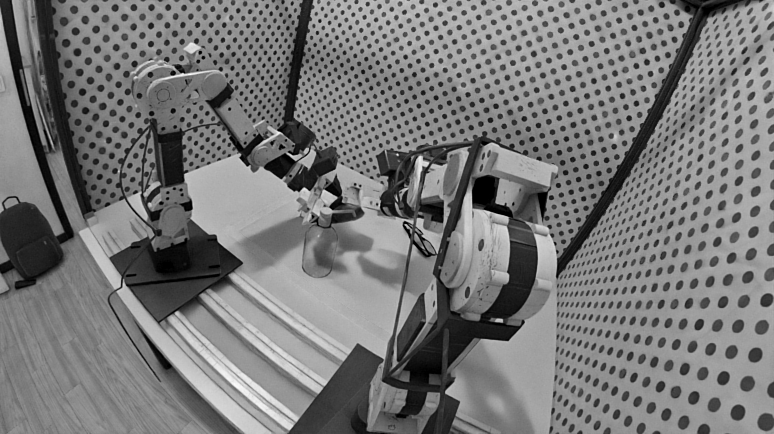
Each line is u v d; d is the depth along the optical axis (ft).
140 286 1.599
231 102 1.518
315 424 1.300
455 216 0.770
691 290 1.044
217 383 1.409
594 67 2.194
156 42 1.947
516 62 2.521
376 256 2.676
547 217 2.970
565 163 2.672
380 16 2.917
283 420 1.286
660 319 1.181
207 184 2.866
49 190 3.844
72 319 3.406
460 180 0.807
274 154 1.961
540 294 0.640
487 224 0.670
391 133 3.451
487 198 1.079
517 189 0.890
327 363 1.729
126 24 1.640
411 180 1.600
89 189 1.943
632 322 1.413
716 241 0.988
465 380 1.835
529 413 1.678
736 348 0.658
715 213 1.055
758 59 0.899
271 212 2.790
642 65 1.964
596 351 1.627
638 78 2.027
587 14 2.028
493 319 0.851
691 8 1.537
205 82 1.323
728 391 0.605
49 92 1.307
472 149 0.791
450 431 1.511
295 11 3.136
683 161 1.491
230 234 2.400
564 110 2.486
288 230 2.651
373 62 3.184
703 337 0.843
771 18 0.805
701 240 1.102
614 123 2.293
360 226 2.976
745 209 0.854
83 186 1.815
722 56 1.230
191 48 1.267
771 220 0.694
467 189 0.778
